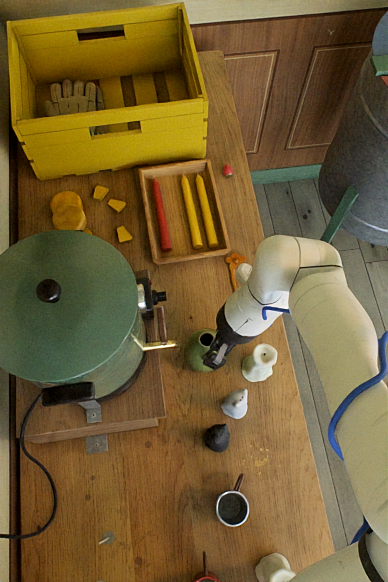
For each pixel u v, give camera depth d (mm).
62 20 1090
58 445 923
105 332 626
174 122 1045
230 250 1055
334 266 557
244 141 1805
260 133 1776
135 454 920
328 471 1648
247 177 1163
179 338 1008
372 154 1207
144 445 926
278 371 986
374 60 1063
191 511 884
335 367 431
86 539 864
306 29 1381
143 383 843
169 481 903
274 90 1585
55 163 1100
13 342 617
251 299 663
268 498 895
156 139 1086
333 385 425
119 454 919
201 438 933
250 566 853
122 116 1001
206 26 1325
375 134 1162
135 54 1209
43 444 923
